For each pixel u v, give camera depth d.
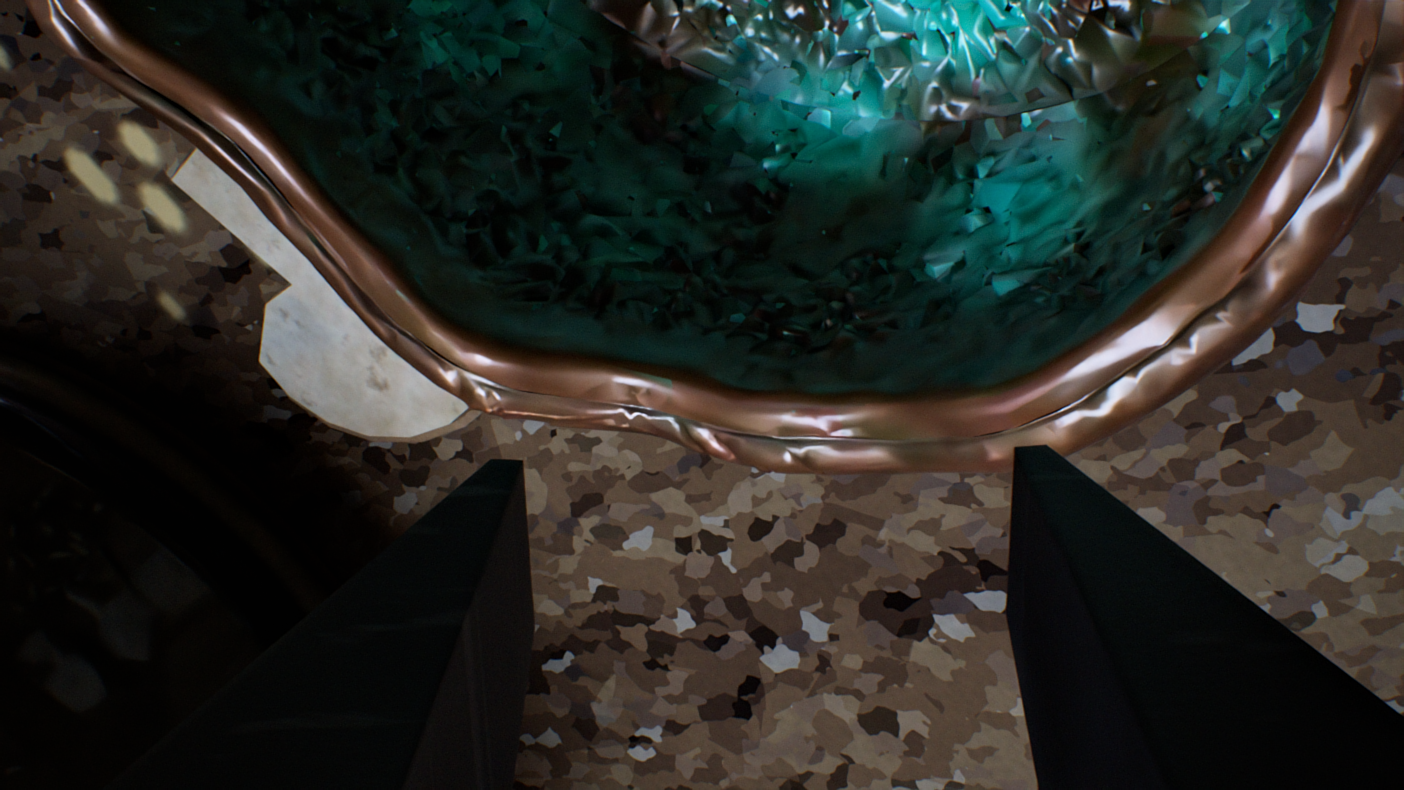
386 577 0.137
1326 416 0.284
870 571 0.323
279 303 0.335
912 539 0.317
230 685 0.128
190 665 0.358
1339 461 0.286
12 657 0.349
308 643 0.131
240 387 0.354
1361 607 0.294
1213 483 0.294
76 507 0.361
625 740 0.357
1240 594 0.133
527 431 0.336
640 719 0.354
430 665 0.130
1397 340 0.275
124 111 0.338
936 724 0.331
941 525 0.314
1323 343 0.279
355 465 0.352
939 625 0.322
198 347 0.354
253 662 0.130
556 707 0.360
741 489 0.325
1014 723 0.325
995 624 0.319
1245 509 0.294
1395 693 0.298
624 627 0.346
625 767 0.360
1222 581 0.134
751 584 0.332
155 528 0.362
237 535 0.360
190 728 0.125
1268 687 0.126
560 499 0.339
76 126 0.343
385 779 0.122
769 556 0.329
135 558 0.360
